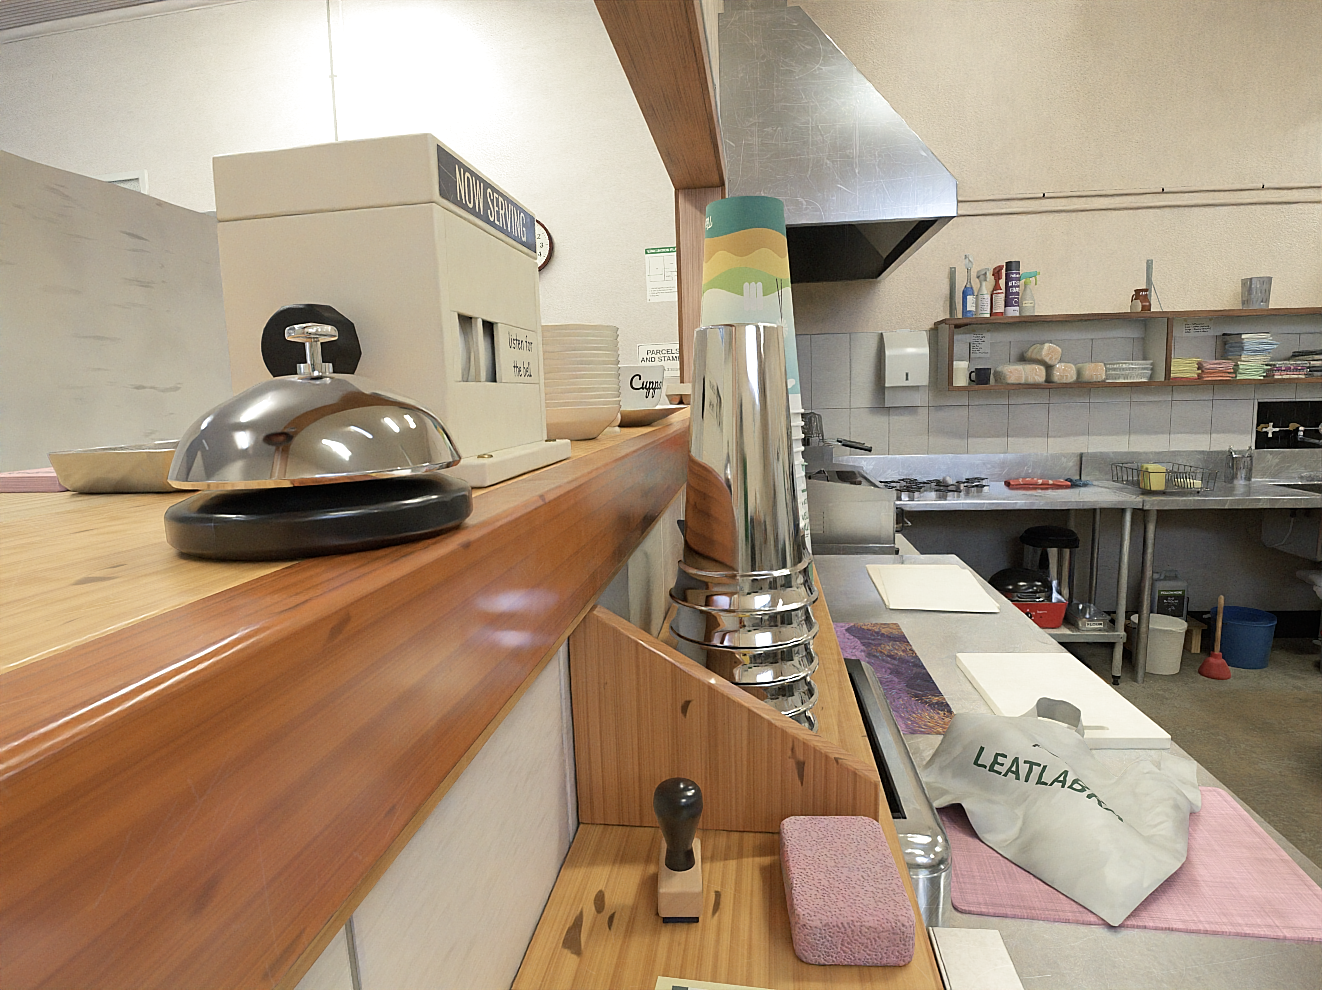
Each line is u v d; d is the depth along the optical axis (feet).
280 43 13.653
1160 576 12.364
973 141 12.260
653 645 1.384
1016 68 12.002
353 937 0.661
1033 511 12.986
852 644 4.936
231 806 0.385
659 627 2.654
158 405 2.735
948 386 12.133
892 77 12.292
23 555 0.665
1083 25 11.762
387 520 0.632
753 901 1.204
